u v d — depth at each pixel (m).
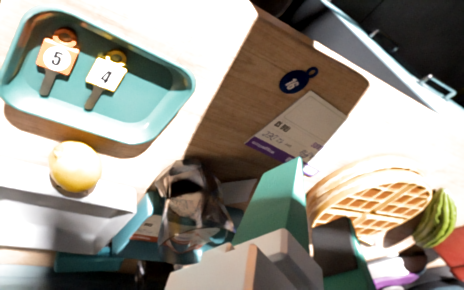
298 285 0.098
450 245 0.653
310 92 0.341
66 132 0.331
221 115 0.348
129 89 0.300
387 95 0.366
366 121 0.392
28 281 0.510
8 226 0.410
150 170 0.395
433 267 0.807
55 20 0.245
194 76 0.285
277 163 0.425
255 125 0.367
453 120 0.712
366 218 0.491
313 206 0.469
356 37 0.906
